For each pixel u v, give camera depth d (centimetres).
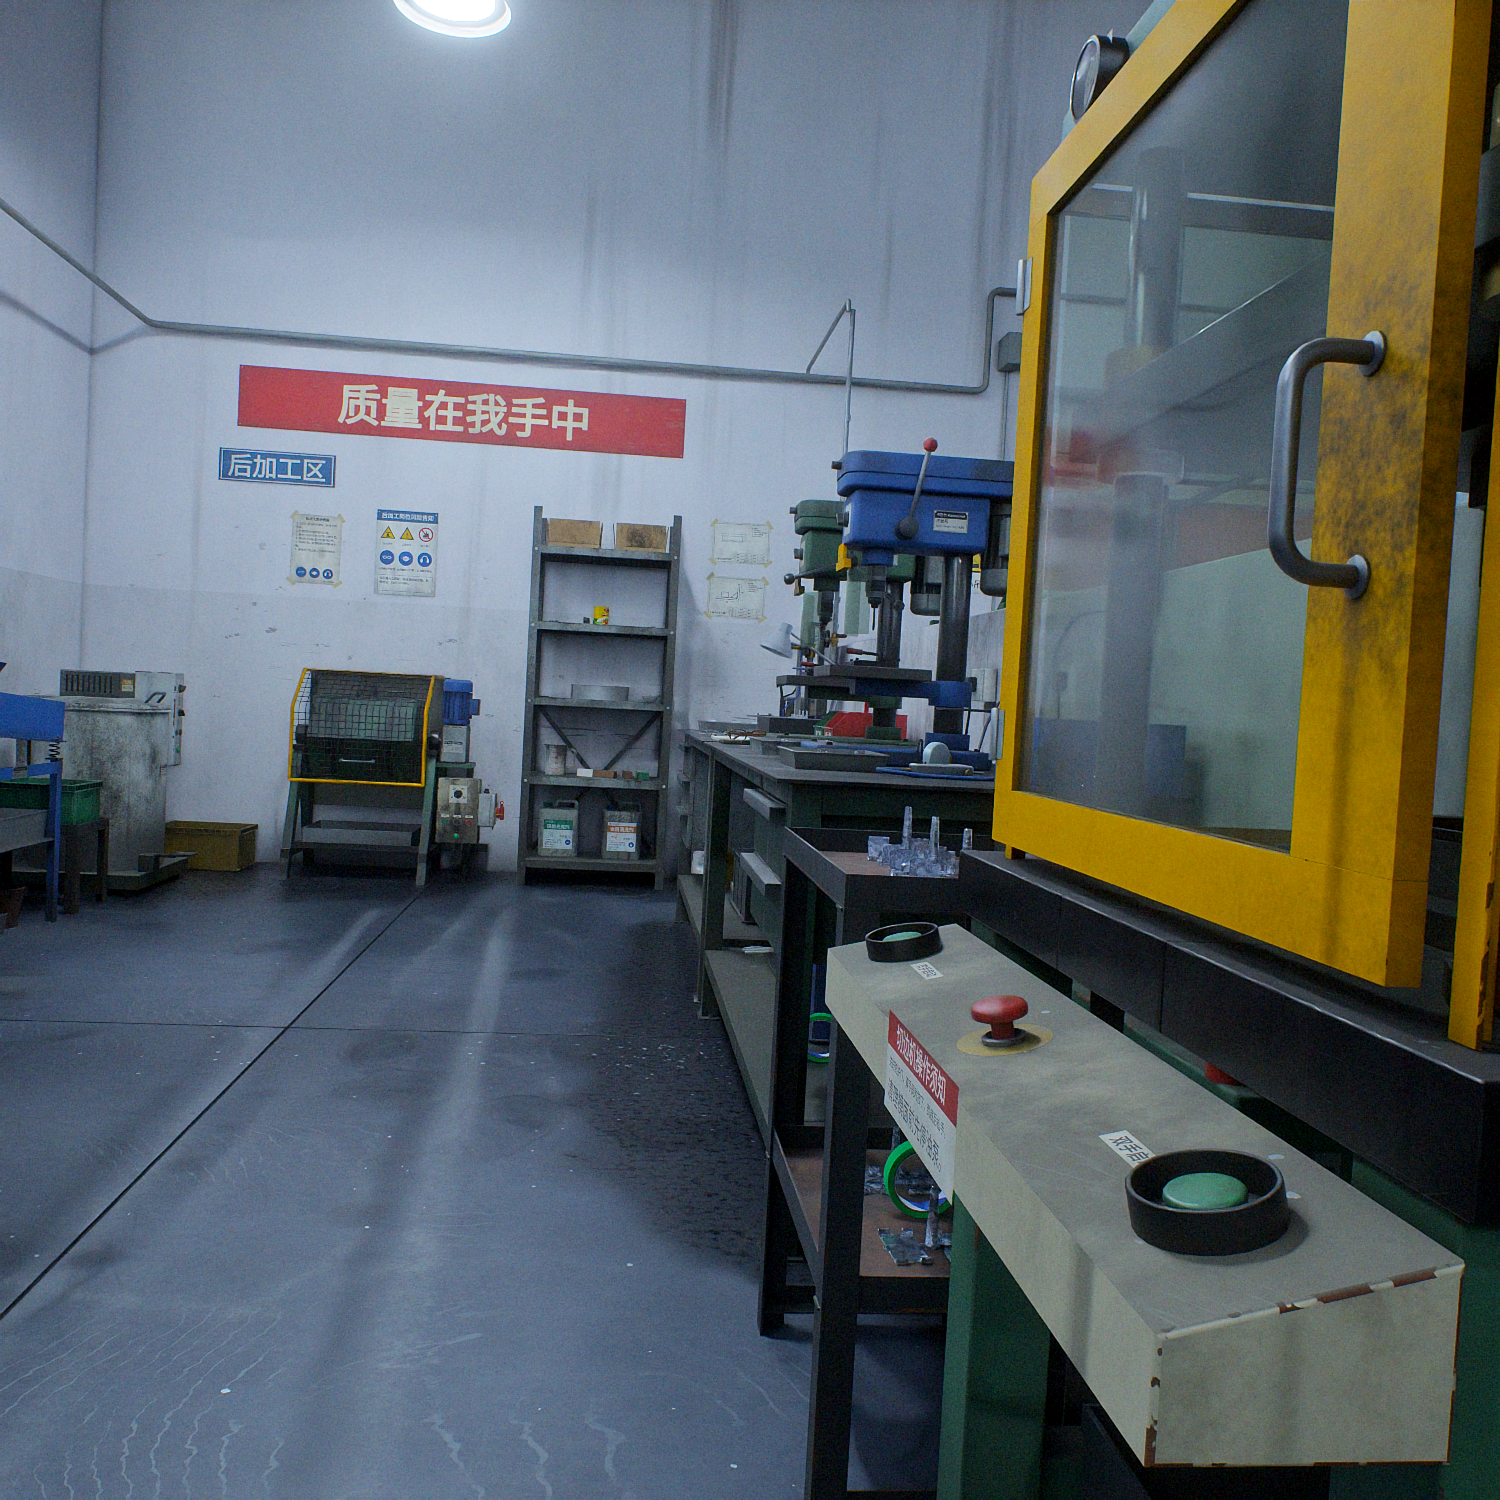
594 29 633.0
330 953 427.9
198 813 629.1
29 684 568.2
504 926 494.1
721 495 648.7
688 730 503.3
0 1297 183.4
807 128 645.6
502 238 632.6
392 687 595.3
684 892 475.3
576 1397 165.4
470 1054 318.3
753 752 307.7
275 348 623.8
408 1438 154.4
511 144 631.2
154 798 535.5
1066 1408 140.7
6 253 528.0
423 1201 225.8
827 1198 137.0
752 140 643.1
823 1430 137.9
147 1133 251.8
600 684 646.4
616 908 550.4
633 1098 290.3
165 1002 352.7
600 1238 214.3
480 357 633.9
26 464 554.9
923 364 656.5
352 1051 315.4
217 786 629.5
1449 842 89.8
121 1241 203.5
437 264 630.0
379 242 626.8
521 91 630.7
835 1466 138.2
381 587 633.1
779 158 644.8
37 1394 159.5
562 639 643.6
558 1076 303.9
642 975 419.8
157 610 623.2
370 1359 172.0
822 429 652.6
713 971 337.7
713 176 641.8
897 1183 174.3
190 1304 184.4
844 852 185.3
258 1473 146.0
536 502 639.5
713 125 640.8
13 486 544.2
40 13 547.1
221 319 620.7
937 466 268.9
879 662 272.1
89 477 617.5
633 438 642.7
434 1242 209.3
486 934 476.0
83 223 599.8
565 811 619.2
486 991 385.8
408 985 388.2
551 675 643.8
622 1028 351.2
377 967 410.6
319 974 396.4
